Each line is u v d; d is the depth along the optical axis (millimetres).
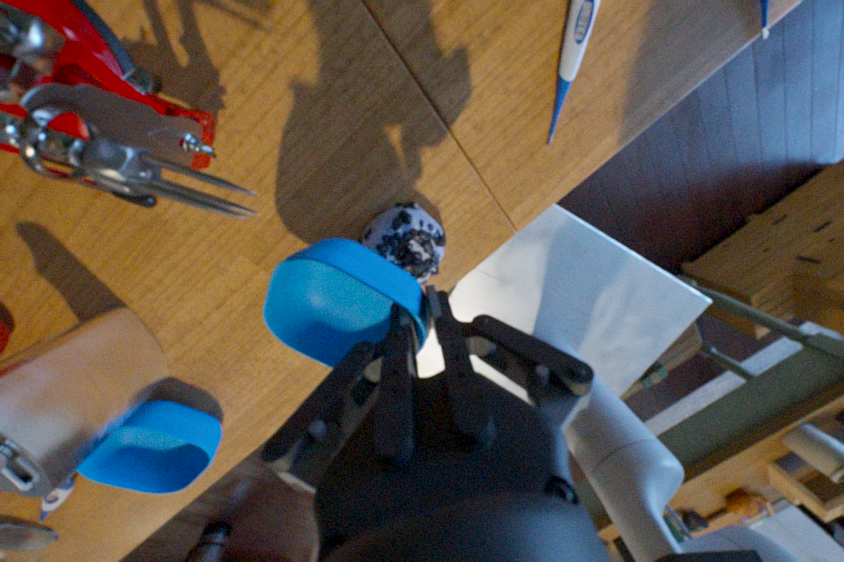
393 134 215
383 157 221
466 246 271
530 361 108
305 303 203
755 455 835
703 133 1200
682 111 1138
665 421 2317
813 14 1060
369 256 157
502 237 274
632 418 306
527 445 81
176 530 1779
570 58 205
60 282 219
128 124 110
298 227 234
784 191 1431
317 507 78
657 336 472
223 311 255
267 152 205
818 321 1244
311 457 96
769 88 1162
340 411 112
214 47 175
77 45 108
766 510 1034
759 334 1353
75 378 192
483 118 222
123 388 224
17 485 170
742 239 1394
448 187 242
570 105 229
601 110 236
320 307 210
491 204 256
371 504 75
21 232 200
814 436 756
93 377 203
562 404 97
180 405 283
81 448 196
